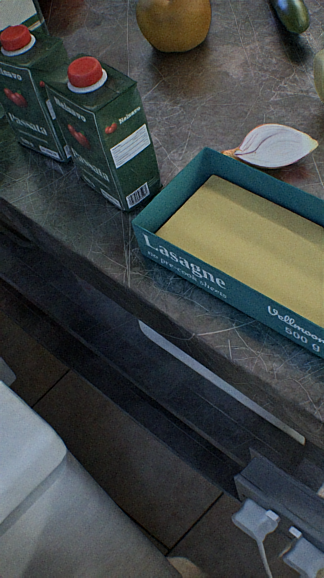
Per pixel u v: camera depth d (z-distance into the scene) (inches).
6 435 21.47
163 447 55.70
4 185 25.18
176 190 21.96
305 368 18.87
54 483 23.11
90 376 52.55
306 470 26.58
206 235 21.18
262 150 22.86
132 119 20.51
